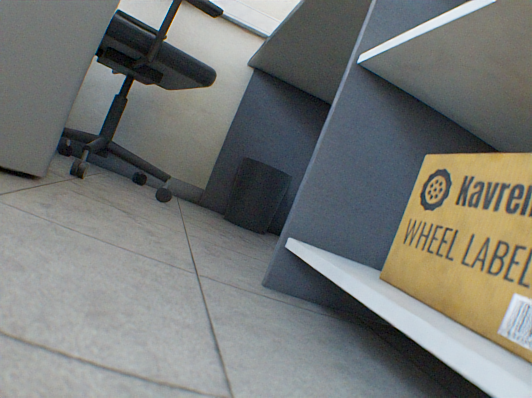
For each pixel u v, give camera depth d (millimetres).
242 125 1838
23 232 427
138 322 336
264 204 1616
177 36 1734
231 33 1798
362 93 696
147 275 482
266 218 1645
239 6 1745
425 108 735
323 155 688
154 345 306
